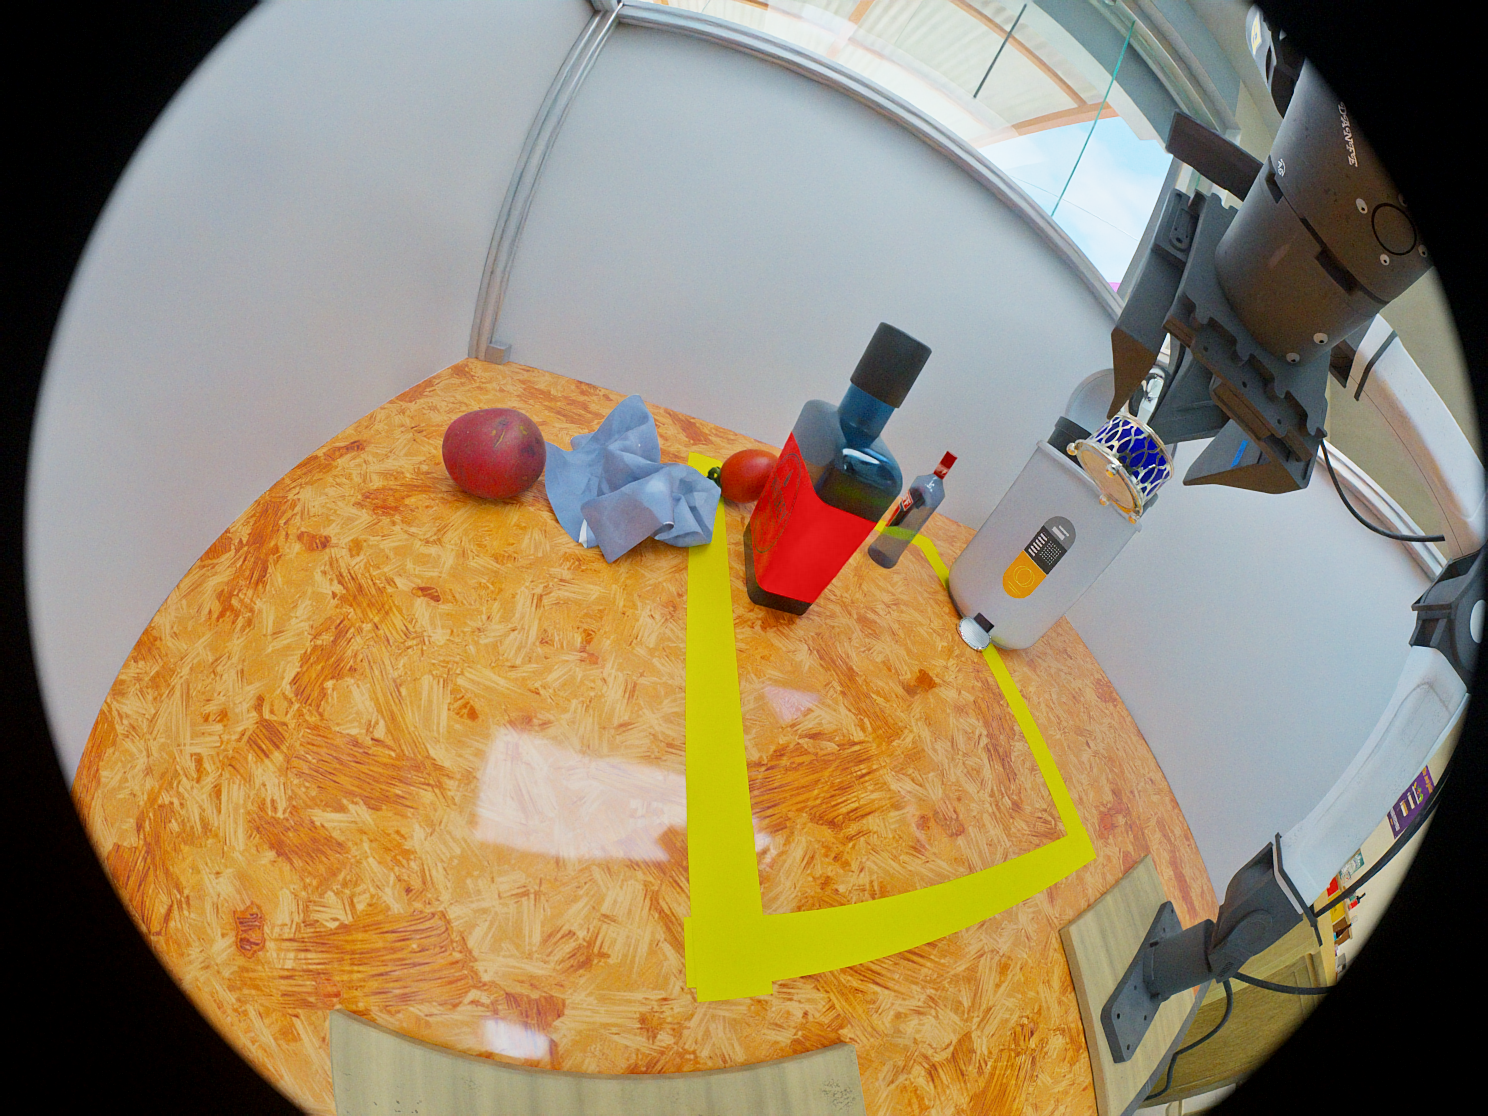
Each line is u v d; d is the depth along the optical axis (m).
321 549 0.174
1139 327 0.098
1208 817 0.257
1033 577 0.387
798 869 0.172
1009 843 0.220
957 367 0.585
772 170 0.397
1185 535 0.451
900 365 0.252
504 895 0.108
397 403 0.322
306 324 0.157
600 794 0.168
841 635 0.345
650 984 0.101
